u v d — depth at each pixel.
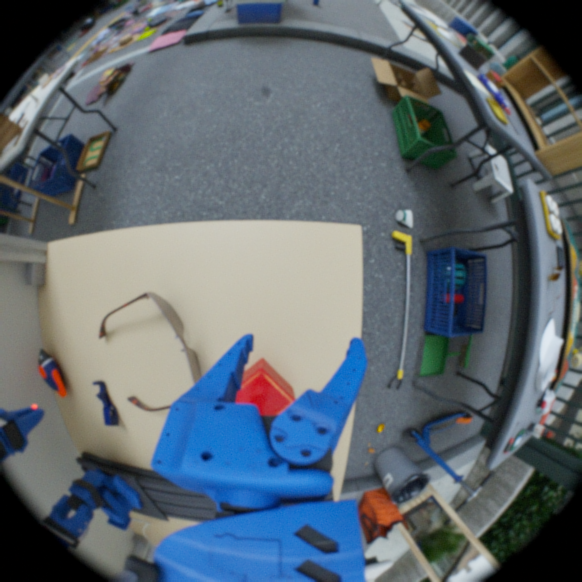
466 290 1.078
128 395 0.246
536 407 0.371
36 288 0.214
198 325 0.260
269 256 0.268
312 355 0.275
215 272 0.261
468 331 0.954
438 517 0.656
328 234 0.276
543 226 0.348
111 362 0.243
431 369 1.111
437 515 0.676
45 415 0.172
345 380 0.097
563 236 0.384
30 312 0.194
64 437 0.201
